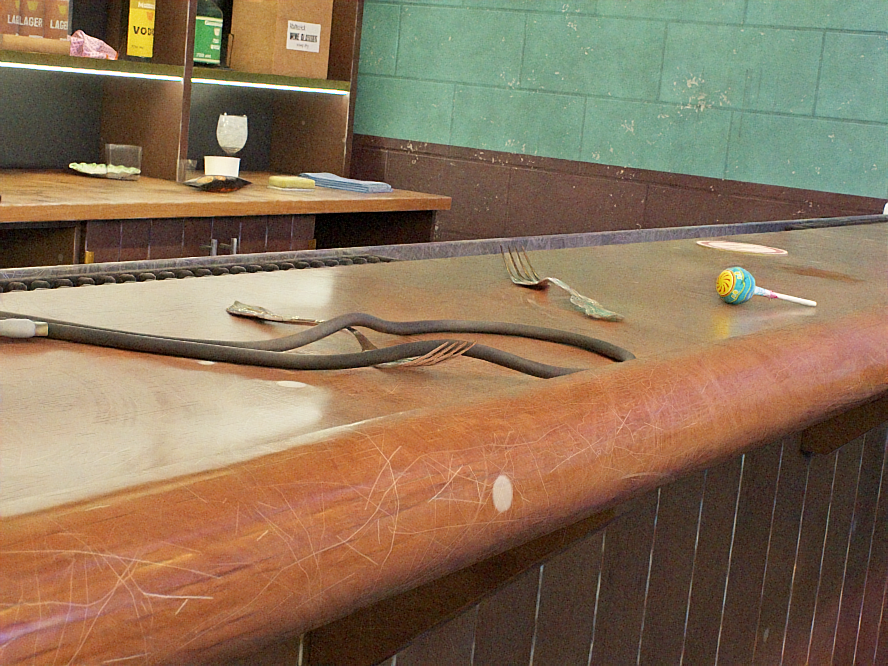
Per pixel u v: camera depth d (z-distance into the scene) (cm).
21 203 268.5
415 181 408.6
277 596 40.7
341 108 401.3
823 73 342.5
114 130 359.2
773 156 350.8
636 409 60.4
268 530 40.7
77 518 36.5
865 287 127.0
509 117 390.2
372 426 48.4
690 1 359.2
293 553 41.2
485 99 393.8
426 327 81.0
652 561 130.1
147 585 36.5
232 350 67.8
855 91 338.7
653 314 97.7
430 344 68.5
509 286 104.7
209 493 40.1
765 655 161.4
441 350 68.6
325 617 44.1
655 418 61.2
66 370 63.1
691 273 124.6
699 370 67.2
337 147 403.2
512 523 51.8
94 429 53.7
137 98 354.0
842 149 341.5
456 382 68.8
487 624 106.4
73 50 329.4
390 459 46.5
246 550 39.7
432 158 404.8
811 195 346.5
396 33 407.9
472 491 49.1
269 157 416.8
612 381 61.0
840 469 173.0
